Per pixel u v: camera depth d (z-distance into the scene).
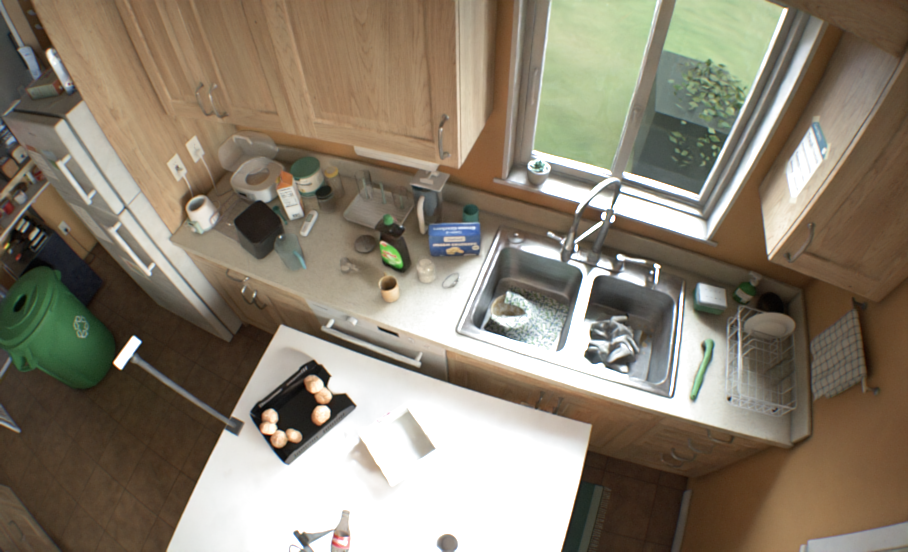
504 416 1.462
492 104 1.362
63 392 2.168
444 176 1.555
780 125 1.014
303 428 1.425
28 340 1.635
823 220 0.857
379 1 0.867
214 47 1.127
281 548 1.183
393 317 1.506
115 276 2.731
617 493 1.946
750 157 1.174
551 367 1.395
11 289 1.779
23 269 1.971
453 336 1.464
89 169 1.241
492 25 1.100
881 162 0.674
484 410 1.475
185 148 1.667
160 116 1.473
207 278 2.054
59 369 1.929
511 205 1.703
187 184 1.747
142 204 1.547
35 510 1.680
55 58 1.027
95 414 2.107
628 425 1.581
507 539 1.221
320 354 1.597
